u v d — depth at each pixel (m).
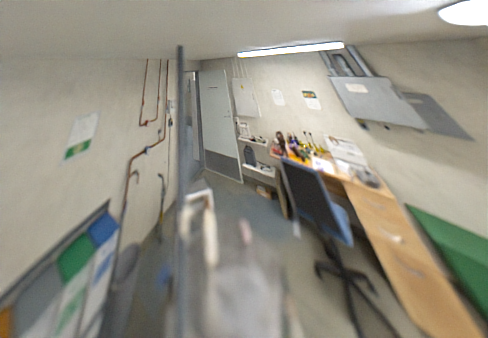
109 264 1.454
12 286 1.267
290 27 1.082
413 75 2.177
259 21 0.885
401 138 2.067
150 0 0.538
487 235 1.731
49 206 1.467
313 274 1.702
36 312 1.177
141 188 2.092
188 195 1.649
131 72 2.506
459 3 0.714
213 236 1.104
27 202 1.388
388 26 1.223
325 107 2.524
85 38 1.014
